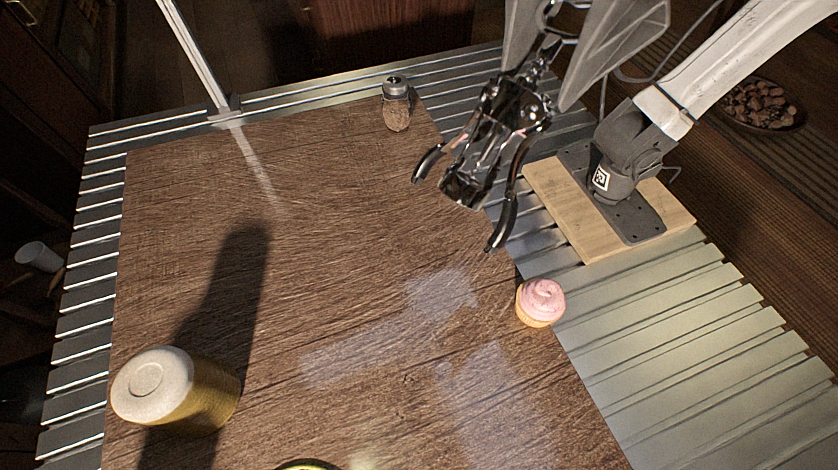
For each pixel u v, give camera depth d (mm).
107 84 1858
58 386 436
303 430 412
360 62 1468
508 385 440
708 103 429
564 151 618
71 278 512
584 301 502
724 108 1877
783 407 443
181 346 461
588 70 241
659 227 536
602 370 453
